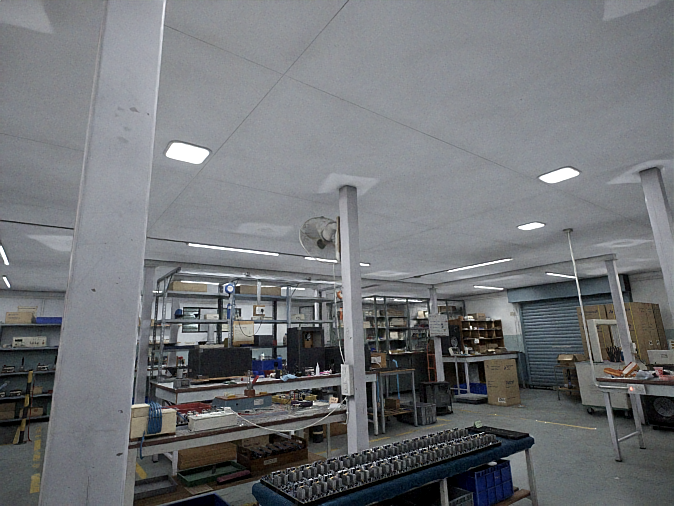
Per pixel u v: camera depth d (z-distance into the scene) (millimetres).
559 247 5143
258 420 2300
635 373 3833
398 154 2416
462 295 10596
